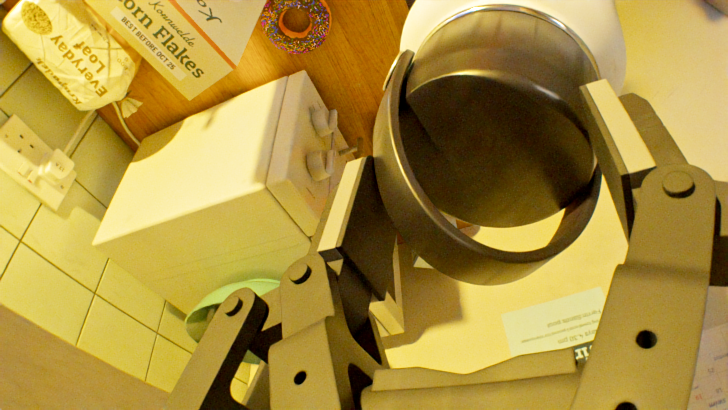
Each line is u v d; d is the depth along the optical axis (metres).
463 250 0.096
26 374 0.227
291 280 0.089
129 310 0.678
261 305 0.095
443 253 0.101
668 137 0.072
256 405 0.095
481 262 0.098
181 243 0.576
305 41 0.603
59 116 0.628
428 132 0.124
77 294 0.585
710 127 0.869
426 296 0.914
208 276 0.641
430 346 0.835
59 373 0.251
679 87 0.983
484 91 0.105
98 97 0.554
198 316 0.637
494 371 0.056
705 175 0.056
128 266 0.623
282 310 0.086
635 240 0.056
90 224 0.646
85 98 0.552
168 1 0.312
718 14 1.092
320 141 0.634
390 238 0.118
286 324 0.082
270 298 0.099
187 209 0.528
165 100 0.707
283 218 0.537
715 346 0.596
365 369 0.075
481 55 0.105
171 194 0.569
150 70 0.660
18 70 0.559
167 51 0.346
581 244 0.840
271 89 0.652
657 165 0.069
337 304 0.082
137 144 0.781
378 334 0.098
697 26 1.097
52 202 0.574
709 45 1.029
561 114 0.100
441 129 0.120
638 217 0.058
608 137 0.075
